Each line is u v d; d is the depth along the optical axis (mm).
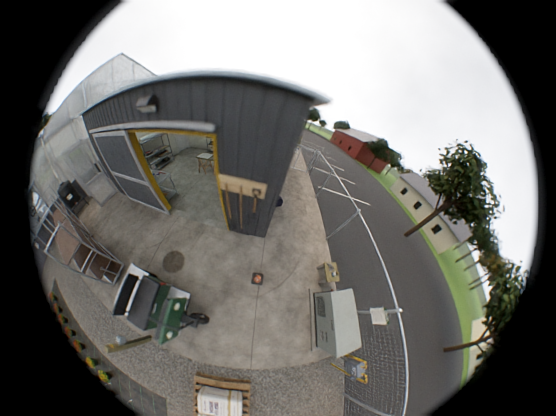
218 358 762
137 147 1042
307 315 1755
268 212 2100
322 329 1346
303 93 769
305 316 1733
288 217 3692
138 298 586
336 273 2068
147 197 1792
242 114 934
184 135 4499
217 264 2033
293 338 1356
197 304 1328
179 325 757
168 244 1821
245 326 1352
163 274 1373
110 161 871
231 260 2210
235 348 997
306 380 682
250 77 620
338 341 963
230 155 1280
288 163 1364
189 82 588
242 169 1436
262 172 1470
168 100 661
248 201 1870
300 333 1449
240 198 1716
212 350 836
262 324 1460
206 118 913
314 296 1999
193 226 2399
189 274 1644
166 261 1571
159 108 688
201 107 820
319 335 1322
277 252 2713
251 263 2317
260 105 865
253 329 1349
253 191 1618
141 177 1333
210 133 1051
